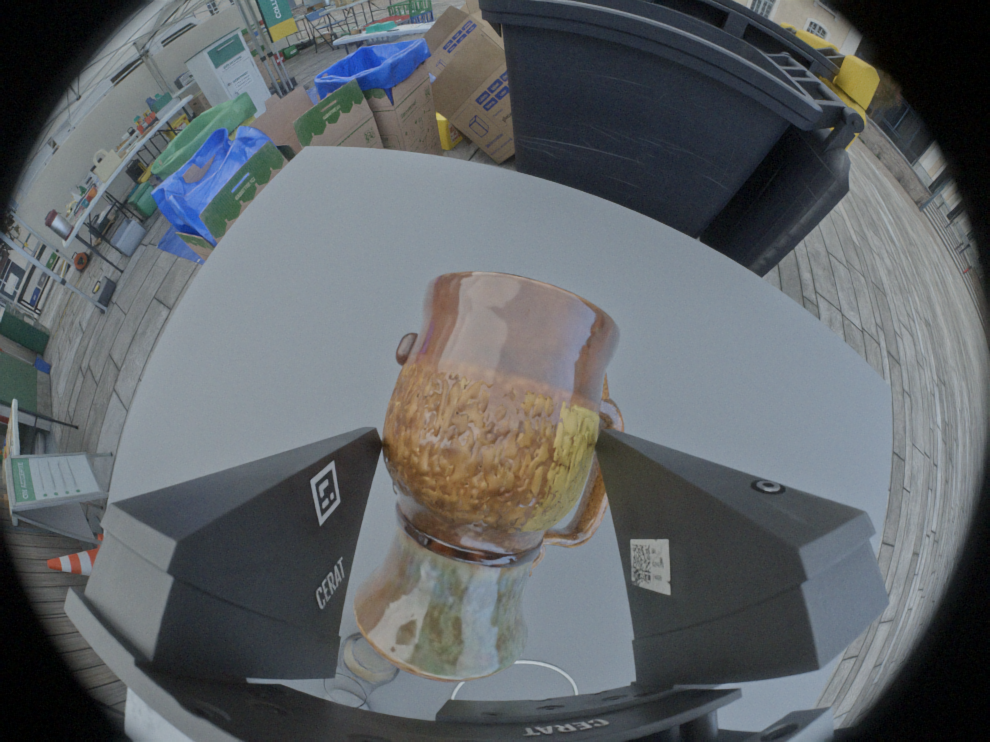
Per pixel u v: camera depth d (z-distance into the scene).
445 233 0.430
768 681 0.200
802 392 0.336
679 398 0.346
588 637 0.269
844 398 0.325
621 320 0.379
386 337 0.384
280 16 1.276
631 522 0.081
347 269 0.420
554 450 0.098
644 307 0.383
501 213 0.438
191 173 0.564
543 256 0.411
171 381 0.385
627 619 0.272
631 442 0.092
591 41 0.307
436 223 0.437
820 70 0.242
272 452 0.345
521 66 0.403
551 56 0.363
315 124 0.666
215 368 0.386
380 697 0.247
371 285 0.409
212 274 0.447
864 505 0.263
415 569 0.106
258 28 1.286
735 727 0.177
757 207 0.488
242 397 0.369
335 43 1.792
